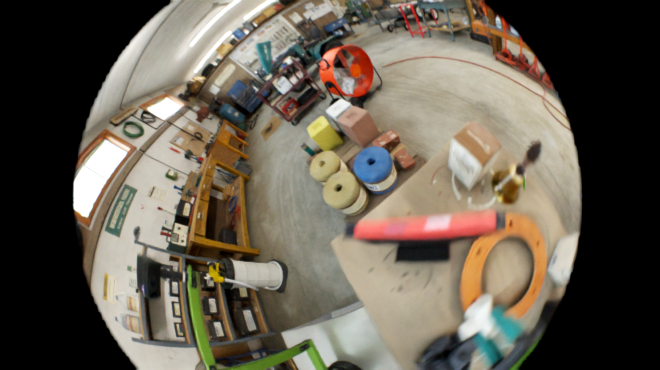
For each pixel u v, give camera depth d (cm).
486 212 21.4
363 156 91.6
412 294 25.7
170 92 217.9
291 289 130.9
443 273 23.6
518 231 13.9
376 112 145.4
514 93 45.8
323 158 111.1
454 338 14.7
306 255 134.9
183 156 206.2
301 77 177.4
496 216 9.7
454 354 11.2
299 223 152.8
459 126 89.0
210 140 290.8
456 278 21.5
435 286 23.6
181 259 94.3
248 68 361.7
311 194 156.7
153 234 100.6
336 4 345.4
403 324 23.7
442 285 22.7
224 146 261.7
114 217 50.7
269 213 188.3
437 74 112.2
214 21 131.1
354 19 418.5
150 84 114.9
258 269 120.7
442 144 95.9
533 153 7.3
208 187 161.9
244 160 322.5
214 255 168.3
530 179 13.7
